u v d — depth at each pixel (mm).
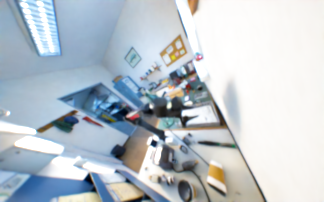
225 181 295
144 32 1520
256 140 146
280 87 64
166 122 736
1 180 227
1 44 837
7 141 215
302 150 65
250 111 128
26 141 364
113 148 1956
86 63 1968
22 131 224
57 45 1137
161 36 1496
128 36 1646
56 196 231
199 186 324
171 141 493
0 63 960
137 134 2297
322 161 54
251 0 61
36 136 1068
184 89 1245
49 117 1348
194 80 1299
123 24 1514
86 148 1593
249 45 79
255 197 238
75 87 1744
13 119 1101
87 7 1031
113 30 1623
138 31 1534
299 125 60
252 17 65
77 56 1607
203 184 322
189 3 194
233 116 248
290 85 56
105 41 1742
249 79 99
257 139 140
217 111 561
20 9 685
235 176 291
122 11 1378
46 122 1309
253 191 247
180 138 563
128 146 2069
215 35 152
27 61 1122
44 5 783
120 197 261
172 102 274
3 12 690
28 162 295
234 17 85
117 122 5205
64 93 1579
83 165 545
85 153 1288
